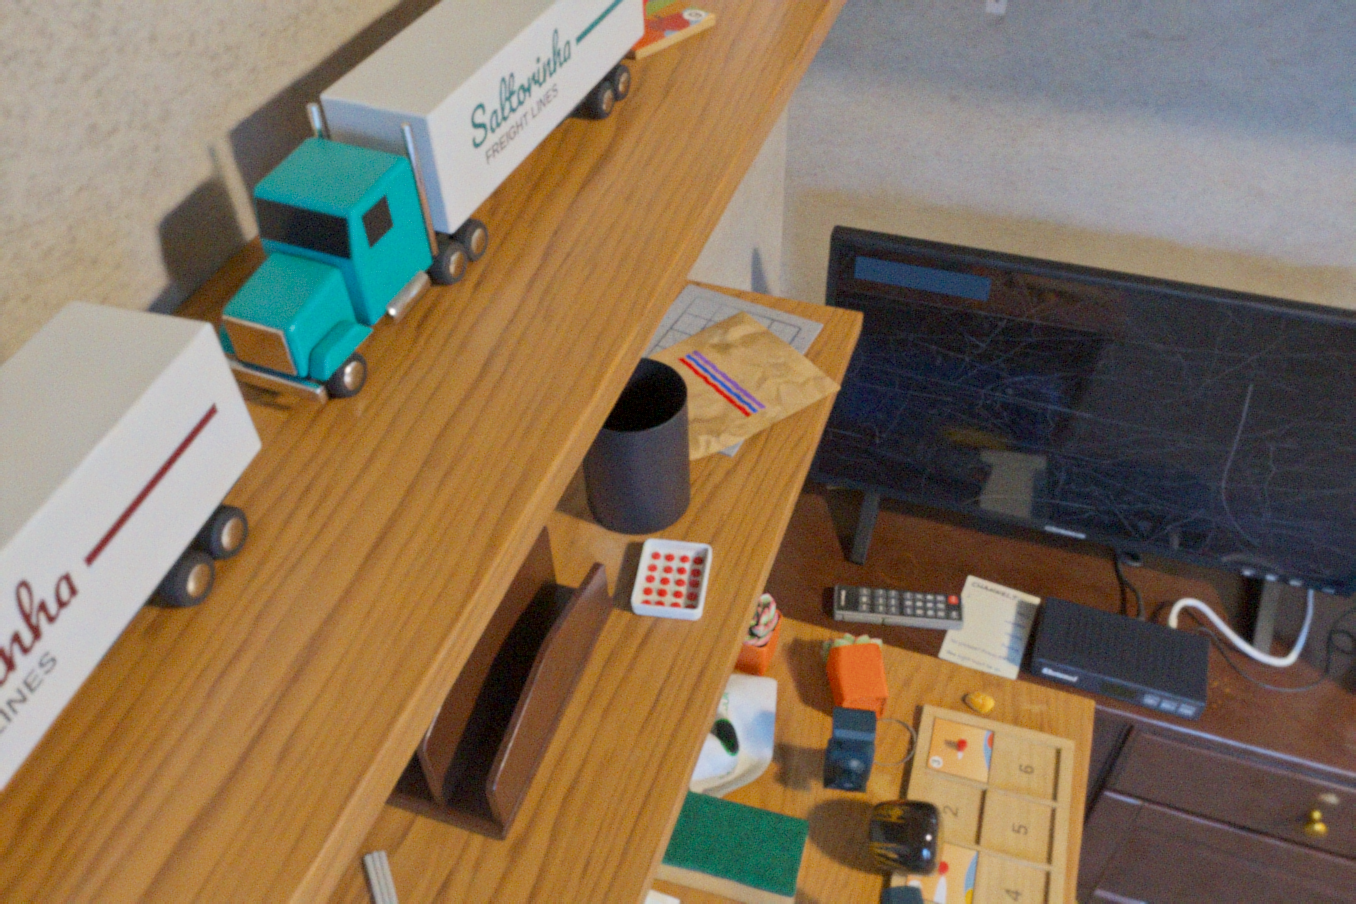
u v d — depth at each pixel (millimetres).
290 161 415
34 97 377
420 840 644
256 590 357
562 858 634
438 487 387
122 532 310
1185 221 1367
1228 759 1405
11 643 277
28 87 374
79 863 294
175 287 460
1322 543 1397
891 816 1054
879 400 1467
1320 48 1183
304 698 328
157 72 425
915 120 1394
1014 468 1474
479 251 479
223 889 288
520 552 381
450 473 392
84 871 292
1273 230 1338
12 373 317
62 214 398
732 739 1135
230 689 331
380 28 556
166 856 295
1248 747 1373
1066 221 1420
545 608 741
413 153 418
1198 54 1229
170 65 431
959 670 1255
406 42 461
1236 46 1210
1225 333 1235
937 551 1601
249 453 363
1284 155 1273
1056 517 1511
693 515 815
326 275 403
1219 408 1306
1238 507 1399
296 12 493
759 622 1209
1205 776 1445
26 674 284
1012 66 1307
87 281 416
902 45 1334
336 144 422
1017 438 1436
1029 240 1457
